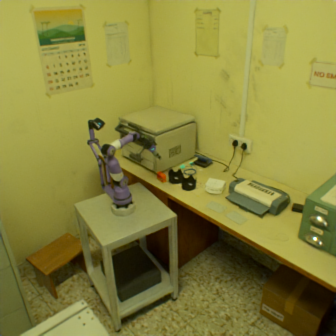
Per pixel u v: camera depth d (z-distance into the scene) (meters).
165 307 2.245
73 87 2.337
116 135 2.742
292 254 1.597
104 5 2.293
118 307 1.997
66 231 2.718
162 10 2.449
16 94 2.089
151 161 2.336
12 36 1.963
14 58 2.011
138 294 2.163
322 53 1.722
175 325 2.122
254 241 1.688
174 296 2.264
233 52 2.119
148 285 2.185
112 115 2.647
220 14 2.094
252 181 2.144
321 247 1.611
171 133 2.289
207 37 2.229
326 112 1.811
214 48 2.217
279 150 2.115
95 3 2.244
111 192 2.041
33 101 2.177
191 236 2.524
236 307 2.229
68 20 2.157
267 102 2.060
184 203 2.015
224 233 2.778
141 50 2.631
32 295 2.366
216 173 2.324
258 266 2.553
